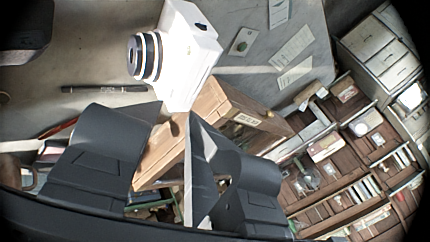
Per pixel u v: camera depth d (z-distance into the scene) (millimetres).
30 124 333
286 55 505
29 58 175
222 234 55
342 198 2090
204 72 256
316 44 522
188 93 278
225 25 350
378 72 1484
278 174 75
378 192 1672
